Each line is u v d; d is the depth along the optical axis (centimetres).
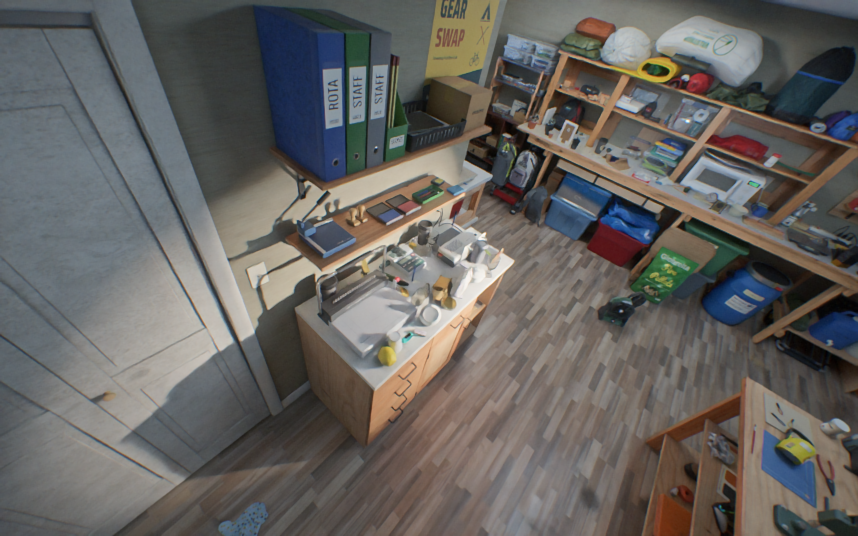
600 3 334.8
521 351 269.7
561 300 322.2
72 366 95.3
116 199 81.1
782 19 266.6
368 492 182.4
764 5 269.2
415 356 157.4
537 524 185.3
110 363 104.7
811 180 276.9
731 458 174.5
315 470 185.5
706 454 176.2
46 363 89.6
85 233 80.2
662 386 268.8
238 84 85.8
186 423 148.0
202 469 177.0
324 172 90.7
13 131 62.7
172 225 94.4
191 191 90.3
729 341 321.5
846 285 262.4
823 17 253.8
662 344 303.0
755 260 320.7
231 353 144.1
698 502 157.9
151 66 69.8
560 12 359.9
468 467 200.3
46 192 70.9
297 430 198.7
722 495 162.1
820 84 247.7
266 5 80.7
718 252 312.4
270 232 121.2
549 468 207.9
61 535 128.4
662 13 309.4
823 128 253.2
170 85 75.3
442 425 215.7
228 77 83.2
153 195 86.5
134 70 68.5
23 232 71.7
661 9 308.6
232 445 187.3
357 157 96.4
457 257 190.7
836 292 270.8
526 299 314.7
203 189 94.0
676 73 302.4
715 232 316.3
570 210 387.1
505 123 431.3
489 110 439.4
